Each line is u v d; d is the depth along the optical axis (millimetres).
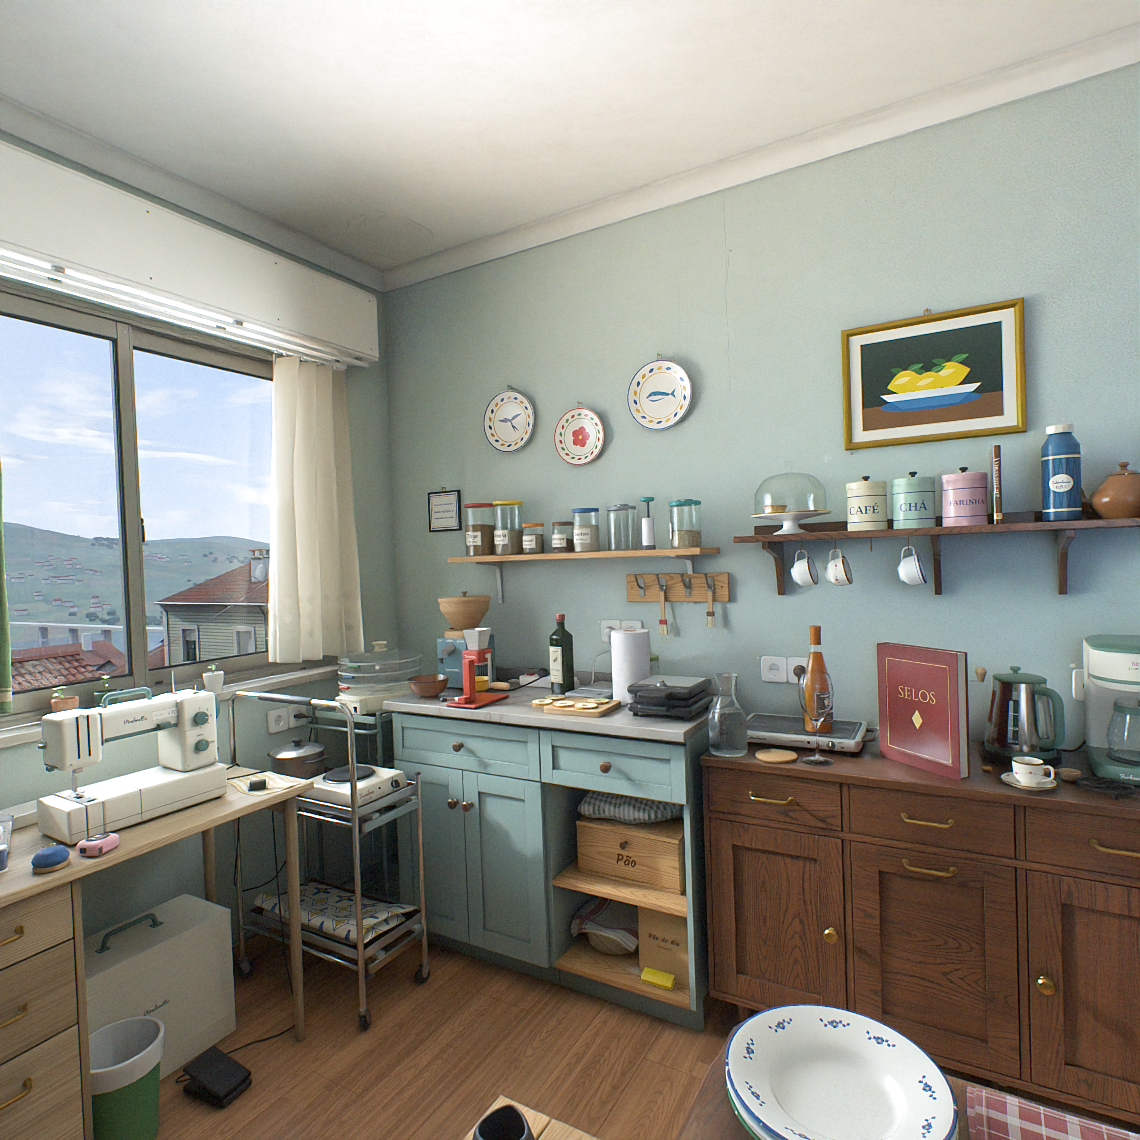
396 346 2995
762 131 2051
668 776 1909
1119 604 1780
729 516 2285
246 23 1572
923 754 1706
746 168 2189
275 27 1587
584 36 1649
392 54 1685
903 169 1993
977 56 1766
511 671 2706
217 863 2302
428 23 1591
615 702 2150
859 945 1703
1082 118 1783
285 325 2385
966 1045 1594
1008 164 1866
